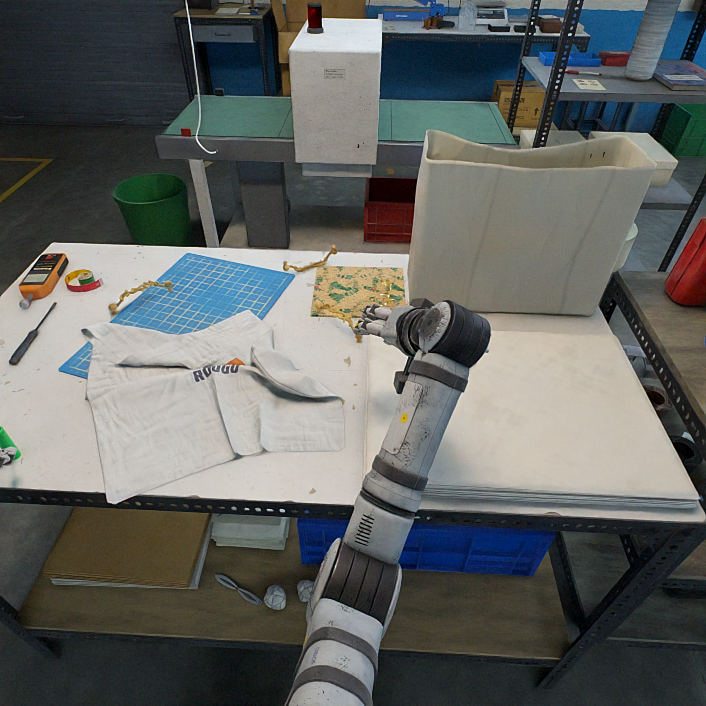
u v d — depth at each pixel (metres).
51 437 0.844
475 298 1.082
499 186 0.901
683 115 3.881
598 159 0.999
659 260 2.857
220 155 2.108
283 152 2.087
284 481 0.785
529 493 0.747
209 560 1.332
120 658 1.355
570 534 1.416
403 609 1.245
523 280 1.056
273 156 2.100
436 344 0.568
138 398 0.901
